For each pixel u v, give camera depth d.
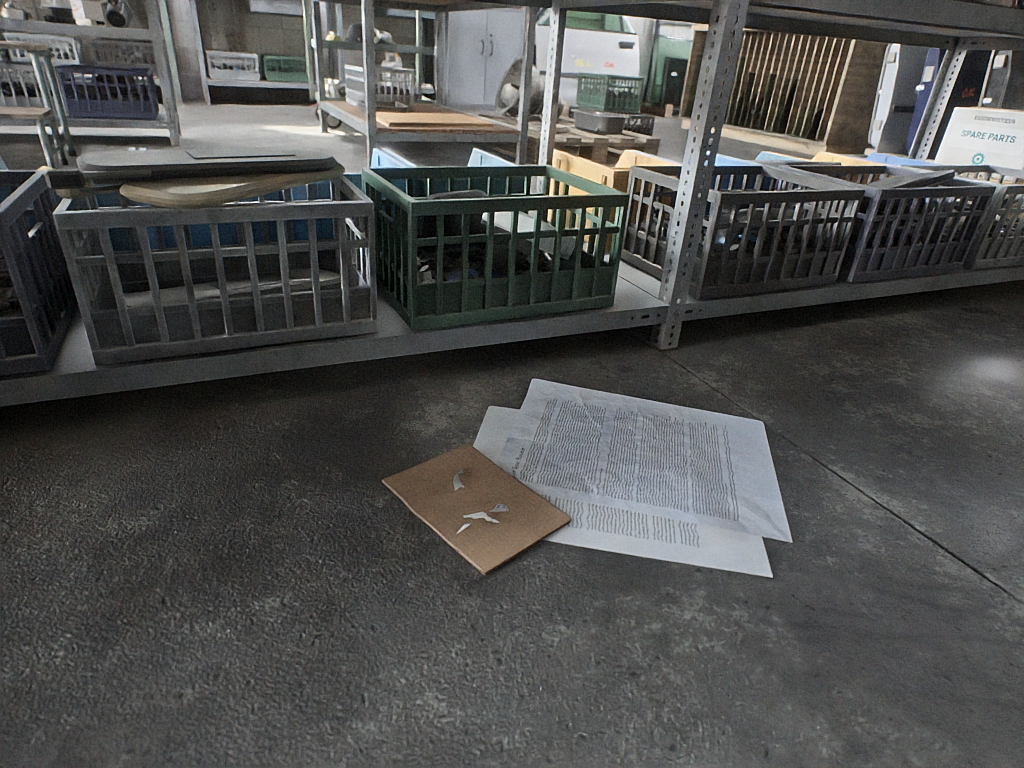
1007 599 0.725
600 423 1.014
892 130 4.086
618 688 0.591
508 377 1.139
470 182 1.262
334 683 0.577
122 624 0.619
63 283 0.981
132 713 0.540
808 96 4.675
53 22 2.835
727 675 0.610
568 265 1.243
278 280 1.092
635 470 0.904
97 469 0.831
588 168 1.543
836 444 1.005
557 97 1.585
